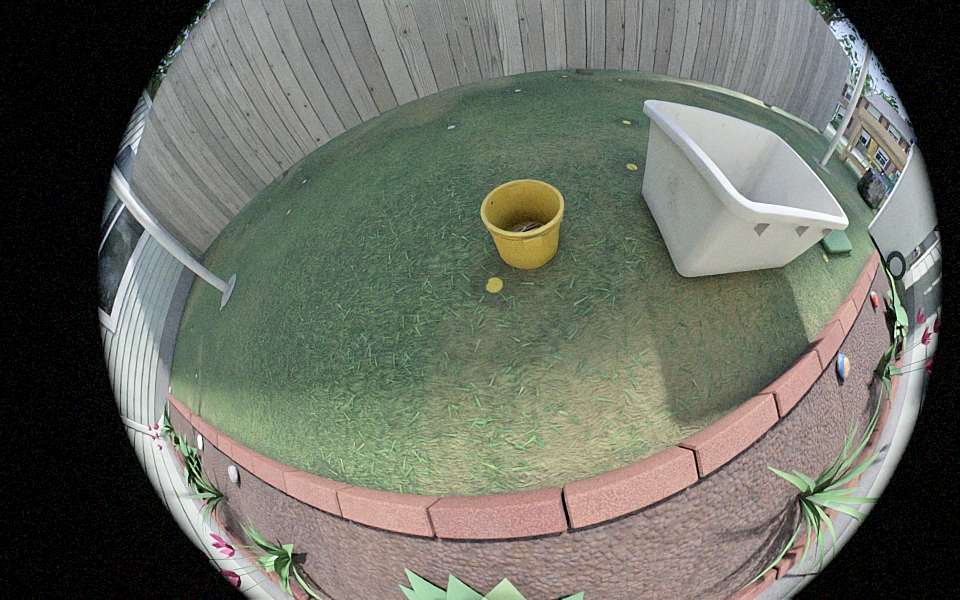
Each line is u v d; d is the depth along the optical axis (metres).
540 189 0.444
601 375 0.362
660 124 0.325
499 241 0.422
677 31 0.808
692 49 0.916
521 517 0.214
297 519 0.180
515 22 0.844
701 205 0.300
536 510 0.219
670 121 0.306
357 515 0.204
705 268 0.381
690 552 0.134
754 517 0.123
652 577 0.123
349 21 0.537
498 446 0.322
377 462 0.310
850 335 0.202
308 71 0.681
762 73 0.870
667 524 0.184
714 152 0.427
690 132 0.399
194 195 0.677
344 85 0.895
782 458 0.167
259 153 0.925
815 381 0.210
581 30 0.910
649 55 1.040
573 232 0.512
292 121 0.903
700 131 0.390
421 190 0.664
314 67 0.682
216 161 0.677
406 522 0.208
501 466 0.305
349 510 0.207
